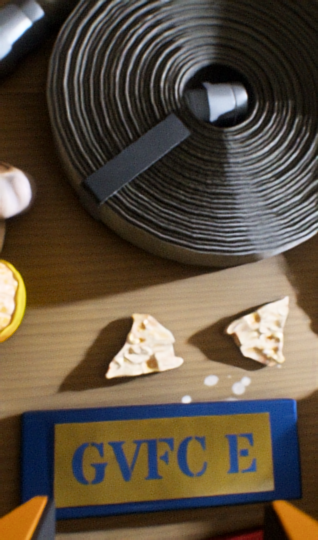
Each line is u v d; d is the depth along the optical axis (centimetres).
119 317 39.3
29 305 38.4
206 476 36.8
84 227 40.2
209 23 40.4
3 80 41.5
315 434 40.1
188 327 40.1
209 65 40.2
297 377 40.8
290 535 9.9
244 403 38.5
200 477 36.8
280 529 10.3
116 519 36.5
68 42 38.0
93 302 39.2
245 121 39.4
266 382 40.3
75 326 38.6
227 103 39.6
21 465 35.2
